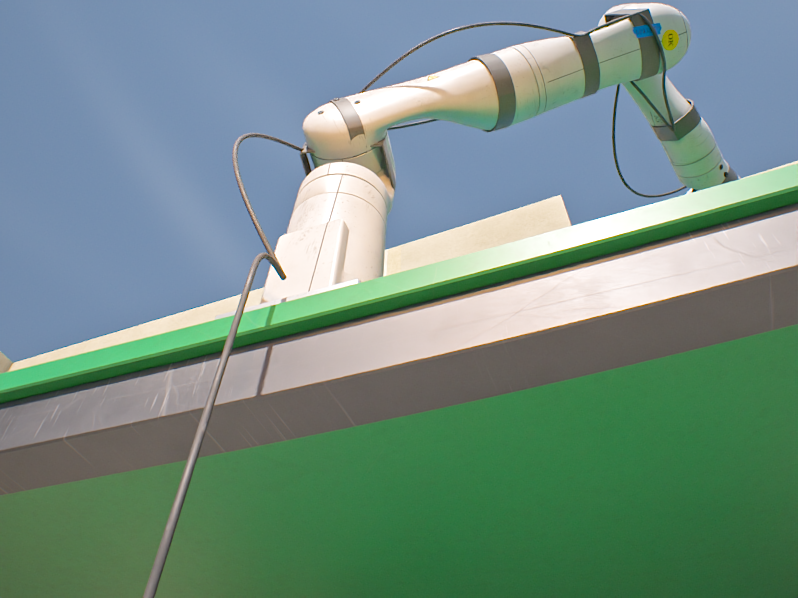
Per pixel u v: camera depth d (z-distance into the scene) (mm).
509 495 498
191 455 277
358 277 474
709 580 590
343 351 363
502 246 378
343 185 565
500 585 589
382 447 461
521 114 718
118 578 586
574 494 498
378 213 565
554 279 354
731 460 475
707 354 406
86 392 411
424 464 473
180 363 404
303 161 672
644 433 453
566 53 721
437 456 467
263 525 525
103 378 419
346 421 367
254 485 490
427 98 675
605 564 567
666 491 498
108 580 589
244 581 586
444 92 682
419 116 674
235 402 359
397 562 562
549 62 714
